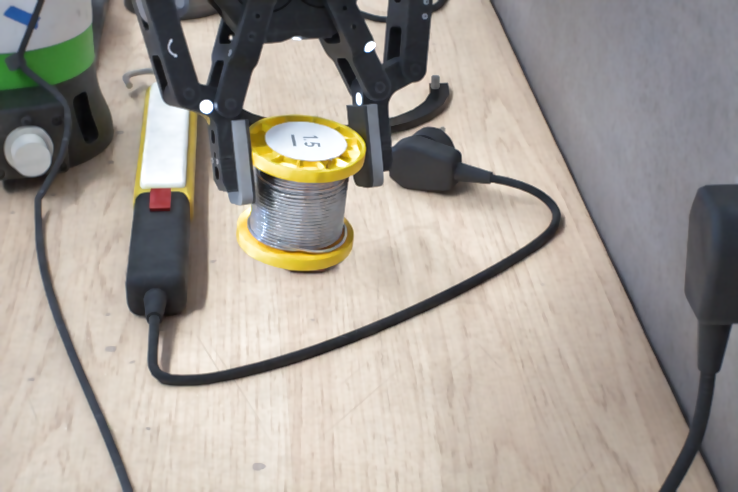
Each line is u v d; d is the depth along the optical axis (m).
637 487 0.825
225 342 0.952
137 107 1.279
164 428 0.869
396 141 1.223
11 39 1.114
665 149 0.922
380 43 1.418
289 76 1.344
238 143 0.671
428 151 1.124
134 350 0.942
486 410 0.889
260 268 1.036
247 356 0.938
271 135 0.689
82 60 1.166
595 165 1.107
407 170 1.136
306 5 0.676
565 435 0.867
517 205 1.125
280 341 0.953
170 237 1.009
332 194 0.683
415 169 1.133
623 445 0.859
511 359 0.938
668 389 0.911
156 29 0.651
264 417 0.880
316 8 0.677
